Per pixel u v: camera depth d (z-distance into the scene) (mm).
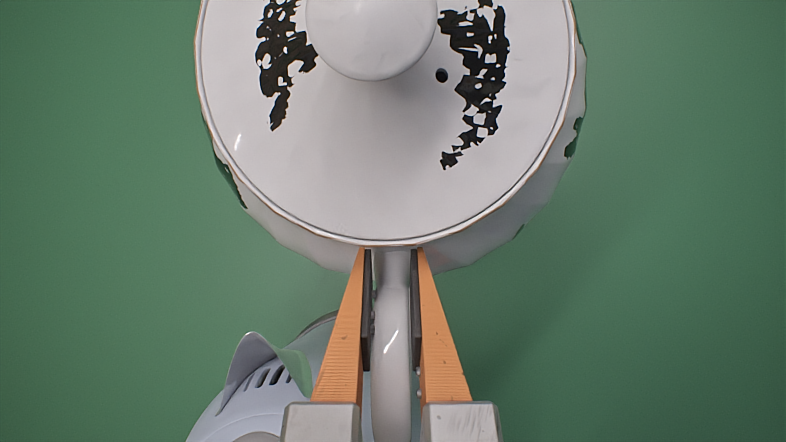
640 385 417
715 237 417
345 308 134
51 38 497
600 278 426
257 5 126
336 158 127
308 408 109
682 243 420
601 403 420
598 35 437
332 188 131
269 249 460
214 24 130
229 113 132
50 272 483
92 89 489
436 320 131
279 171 132
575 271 428
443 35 112
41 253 486
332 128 121
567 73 128
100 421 469
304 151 128
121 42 488
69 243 483
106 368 471
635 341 420
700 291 416
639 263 423
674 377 415
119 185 480
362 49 92
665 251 421
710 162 421
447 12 113
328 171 129
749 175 416
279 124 128
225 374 458
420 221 133
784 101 416
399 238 134
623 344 421
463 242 162
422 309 134
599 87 434
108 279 476
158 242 472
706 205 419
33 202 490
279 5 123
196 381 461
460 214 132
